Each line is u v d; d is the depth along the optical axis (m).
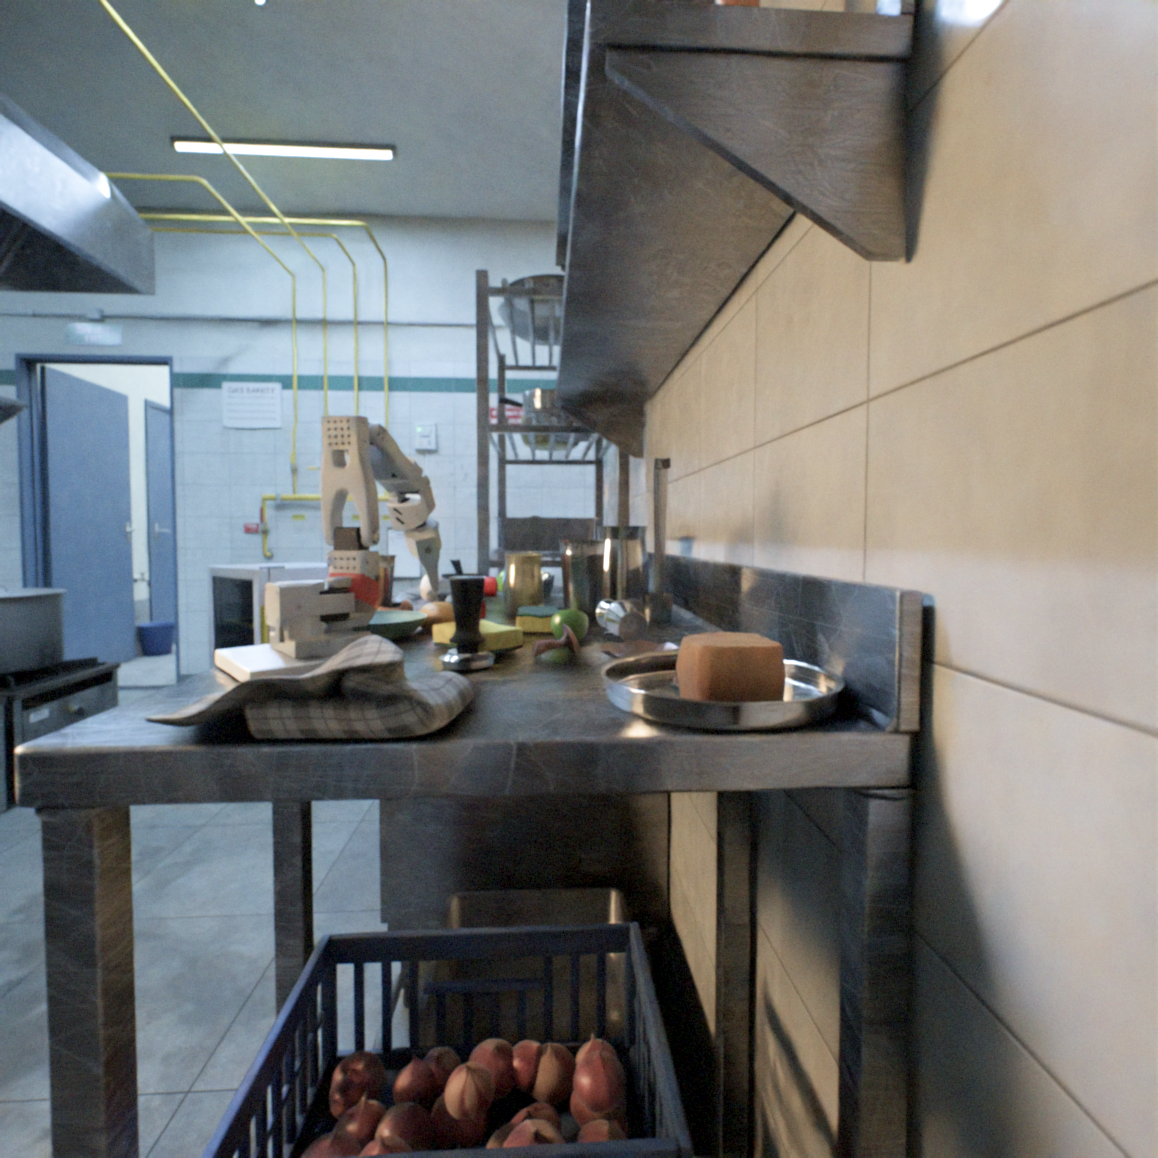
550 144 3.429
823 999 0.645
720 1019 0.851
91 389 4.712
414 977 0.784
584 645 0.832
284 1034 0.638
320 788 0.440
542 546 1.943
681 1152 0.511
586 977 1.283
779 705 0.469
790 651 0.665
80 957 0.434
